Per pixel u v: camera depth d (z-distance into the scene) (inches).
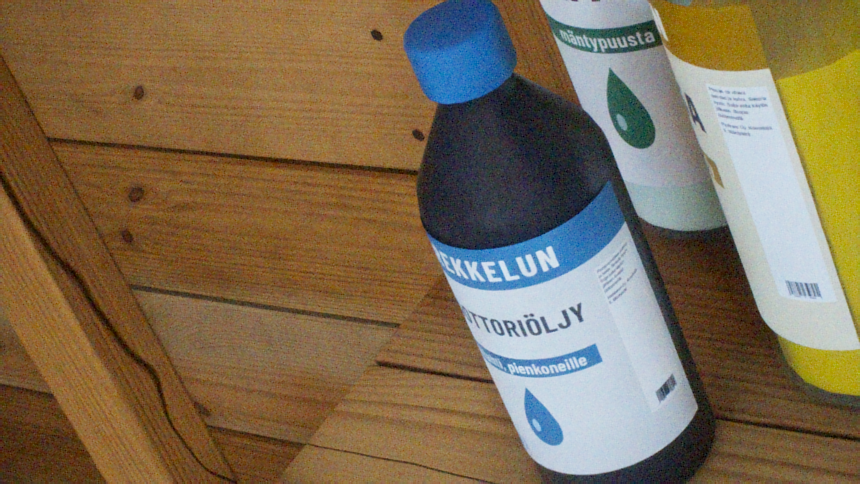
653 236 36.21
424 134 46.41
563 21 33.74
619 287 29.42
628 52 33.41
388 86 45.98
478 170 28.46
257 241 52.38
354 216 49.66
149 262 55.59
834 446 31.03
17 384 63.89
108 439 33.12
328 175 49.15
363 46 45.54
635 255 29.59
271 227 51.68
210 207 52.48
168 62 49.49
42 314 31.62
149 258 55.46
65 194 30.89
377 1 44.37
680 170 34.61
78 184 54.92
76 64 51.46
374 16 44.73
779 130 28.42
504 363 30.14
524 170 28.38
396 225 49.06
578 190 28.57
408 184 47.84
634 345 29.89
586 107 35.04
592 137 28.97
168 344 57.72
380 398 35.41
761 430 31.80
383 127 46.98
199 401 58.86
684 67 28.73
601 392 30.02
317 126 48.17
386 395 35.42
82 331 31.40
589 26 33.38
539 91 28.87
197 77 49.29
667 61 33.41
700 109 29.07
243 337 55.51
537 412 30.48
